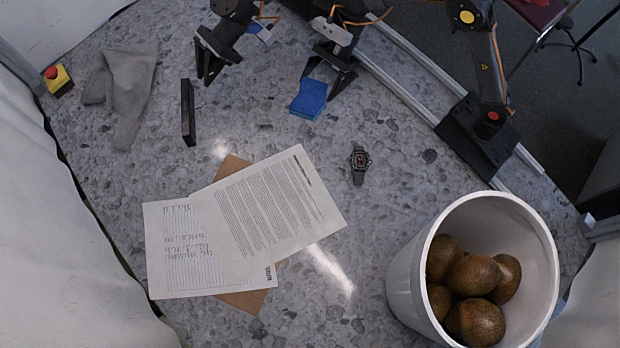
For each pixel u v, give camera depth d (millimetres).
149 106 832
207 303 680
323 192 772
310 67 845
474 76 1823
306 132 823
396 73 896
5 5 668
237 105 841
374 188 782
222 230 730
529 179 809
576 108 1812
